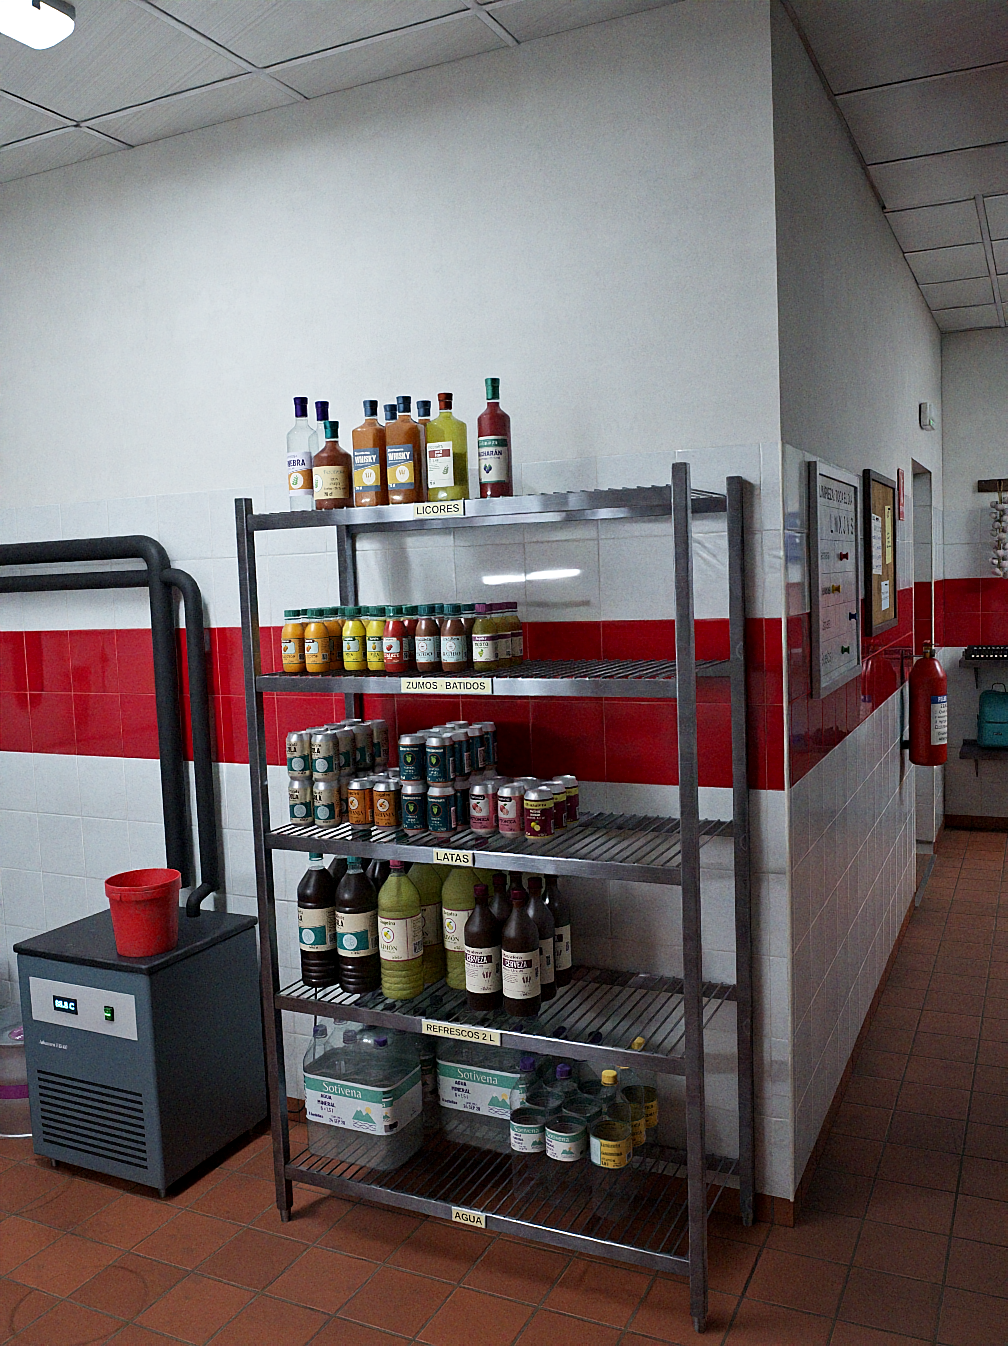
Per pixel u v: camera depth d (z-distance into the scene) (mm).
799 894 2715
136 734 3448
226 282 3152
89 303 3380
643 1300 2432
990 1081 3388
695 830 2224
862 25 2667
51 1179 3022
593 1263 2573
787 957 2623
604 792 2789
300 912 2749
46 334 3468
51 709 3599
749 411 2552
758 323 2525
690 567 2189
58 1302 2488
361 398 2994
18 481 3577
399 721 3030
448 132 2814
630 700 2738
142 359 3309
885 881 4179
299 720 3174
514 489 2821
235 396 3174
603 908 2818
